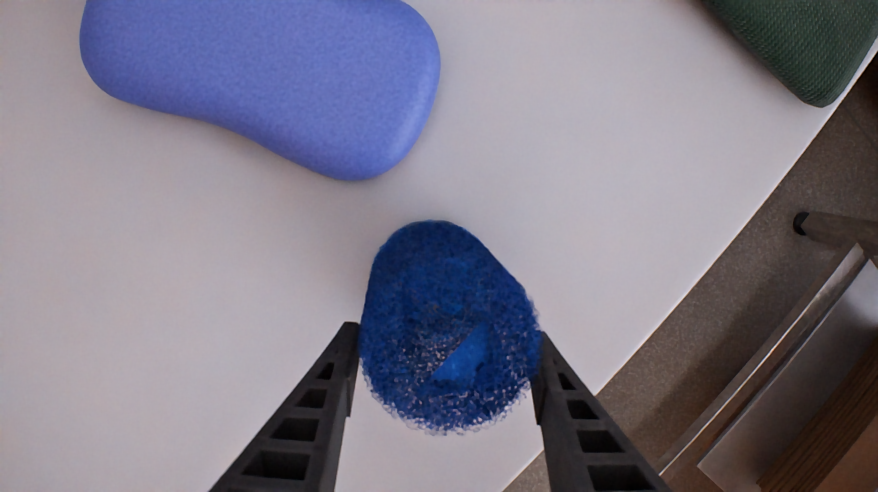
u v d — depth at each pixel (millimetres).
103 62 194
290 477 124
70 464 237
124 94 199
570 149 232
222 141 223
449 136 229
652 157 235
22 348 229
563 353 244
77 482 238
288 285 233
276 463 123
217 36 195
